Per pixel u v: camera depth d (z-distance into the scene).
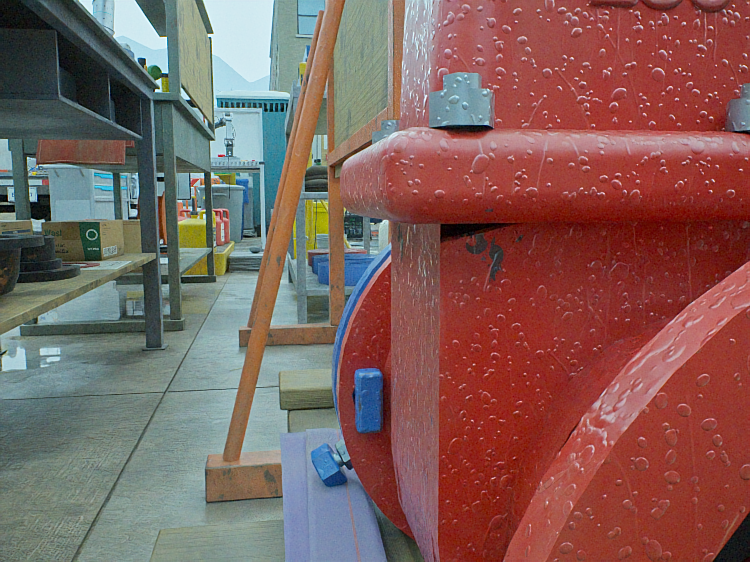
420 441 0.293
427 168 0.221
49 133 1.850
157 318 2.148
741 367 0.146
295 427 0.740
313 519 0.483
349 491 0.531
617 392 0.154
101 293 3.500
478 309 0.257
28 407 1.554
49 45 1.239
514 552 0.156
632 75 0.256
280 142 10.579
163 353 2.103
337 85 2.031
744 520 0.307
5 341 2.296
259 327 1.052
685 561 0.149
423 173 0.221
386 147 0.227
